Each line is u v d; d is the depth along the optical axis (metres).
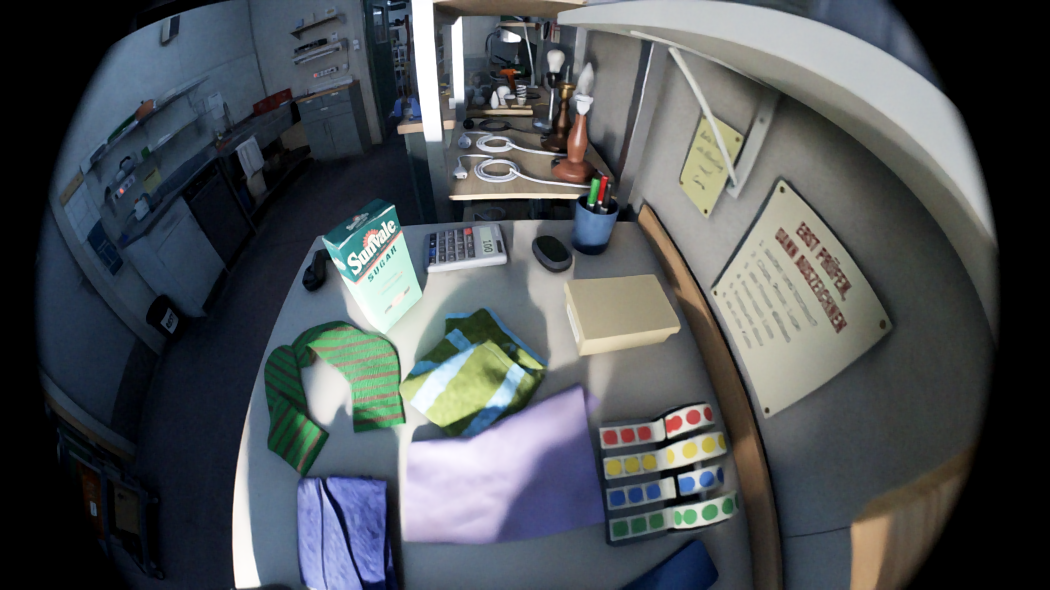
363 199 2.242
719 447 0.242
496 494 0.290
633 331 0.373
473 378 0.333
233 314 1.458
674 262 0.478
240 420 1.049
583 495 0.291
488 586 0.222
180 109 0.926
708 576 0.201
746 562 0.206
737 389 0.320
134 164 0.584
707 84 0.316
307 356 0.379
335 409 0.338
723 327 0.382
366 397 0.350
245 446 0.279
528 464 0.312
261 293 1.581
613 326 0.377
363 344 0.399
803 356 0.221
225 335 1.351
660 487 0.268
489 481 0.298
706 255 0.416
